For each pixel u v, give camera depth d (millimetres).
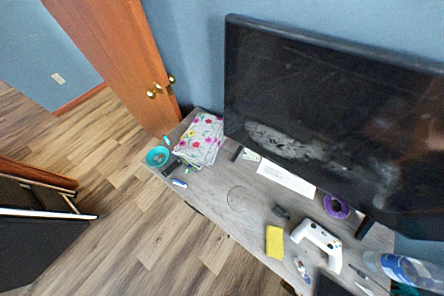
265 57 293
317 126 338
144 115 1219
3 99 2096
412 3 229
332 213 504
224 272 1050
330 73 249
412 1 227
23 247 848
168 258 1101
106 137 1696
